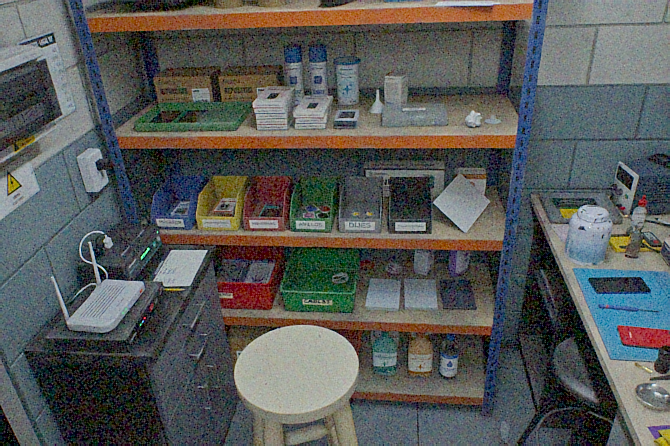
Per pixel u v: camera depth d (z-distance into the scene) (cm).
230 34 195.8
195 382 173.9
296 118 170.1
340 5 153.3
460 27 185.5
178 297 161.1
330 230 185.8
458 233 181.8
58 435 159.0
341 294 200.2
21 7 140.6
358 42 191.8
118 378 145.2
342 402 151.3
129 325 143.8
